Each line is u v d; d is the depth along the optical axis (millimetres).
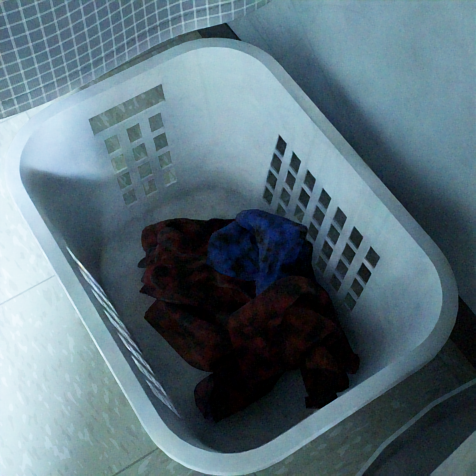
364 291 1007
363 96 969
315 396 1002
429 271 860
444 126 844
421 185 952
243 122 1089
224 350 1010
